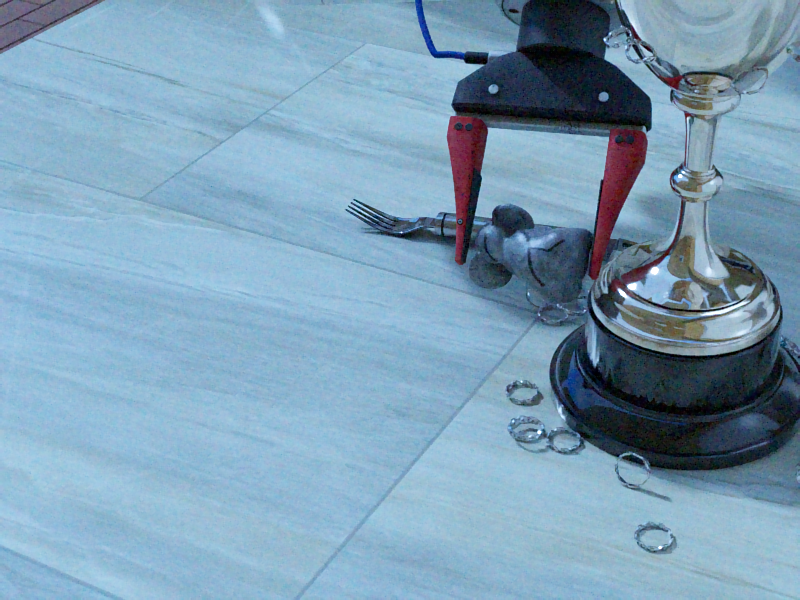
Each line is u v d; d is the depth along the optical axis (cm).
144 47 126.2
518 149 107.7
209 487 75.6
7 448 78.8
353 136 110.3
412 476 75.9
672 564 69.8
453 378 83.3
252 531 72.6
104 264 95.1
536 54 79.8
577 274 77.4
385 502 74.2
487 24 128.7
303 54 124.0
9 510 74.5
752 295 75.7
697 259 75.5
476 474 75.9
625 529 72.0
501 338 86.6
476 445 78.0
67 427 80.3
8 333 88.4
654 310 74.8
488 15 130.5
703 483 74.9
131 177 105.5
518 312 89.0
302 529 72.6
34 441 79.3
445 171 105.0
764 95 114.6
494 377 83.3
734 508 73.2
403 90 117.2
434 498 74.4
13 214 101.2
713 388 75.2
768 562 69.8
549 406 80.8
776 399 77.5
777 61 67.1
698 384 75.0
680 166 74.2
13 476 76.8
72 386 83.6
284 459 77.4
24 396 82.9
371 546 71.5
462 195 79.6
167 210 101.1
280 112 114.2
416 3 84.0
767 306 76.2
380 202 101.3
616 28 82.2
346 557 70.8
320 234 97.7
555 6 78.9
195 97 117.1
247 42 126.6
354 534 72.2
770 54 66.1
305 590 69.0
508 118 80.3
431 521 72.9
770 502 73.5
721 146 107.3
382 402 81.5
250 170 106.0
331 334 87.4
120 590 69.3
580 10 78.8
